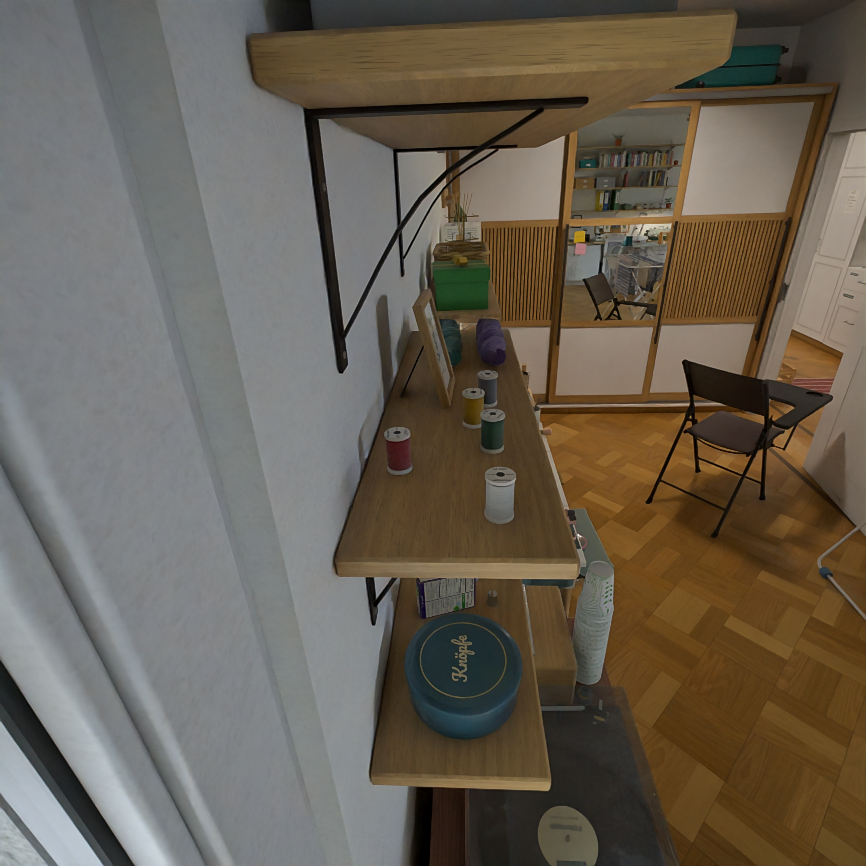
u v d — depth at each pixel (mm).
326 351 386
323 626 373
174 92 187
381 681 626
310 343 346
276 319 284
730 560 2559
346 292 454
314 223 358
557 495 466
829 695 1887
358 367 503
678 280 3702
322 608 371
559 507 449
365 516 446
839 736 1750
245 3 246
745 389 2509
